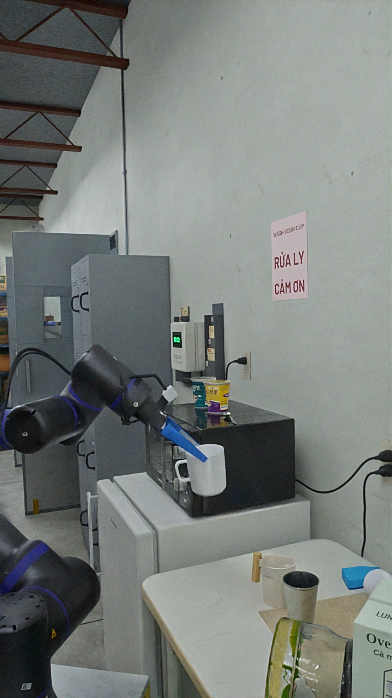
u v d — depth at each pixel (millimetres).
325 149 1525
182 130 2583
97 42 3837
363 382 1419
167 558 1446
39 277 3723
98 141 4396
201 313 2461
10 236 9030
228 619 1150
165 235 2890
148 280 2796
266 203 1857
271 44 1770
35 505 3749
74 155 5527
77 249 3820
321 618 1137
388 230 1303
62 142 5988
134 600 1464
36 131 5610
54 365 3791
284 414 1809
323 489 1612
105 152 4168
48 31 3660
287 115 1702
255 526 1552
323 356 1584
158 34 2857
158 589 1290
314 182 1584
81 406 1125
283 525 1591
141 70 3178
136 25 3239
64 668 1277
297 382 1724
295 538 1611
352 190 1423
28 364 3668
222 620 1146
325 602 1202
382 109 1298
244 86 1965
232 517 1520
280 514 1585
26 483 3746
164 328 2843
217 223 2250
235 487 1531
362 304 1409
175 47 2622
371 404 1393
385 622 737
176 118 2653
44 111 4988
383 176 1309
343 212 1464
